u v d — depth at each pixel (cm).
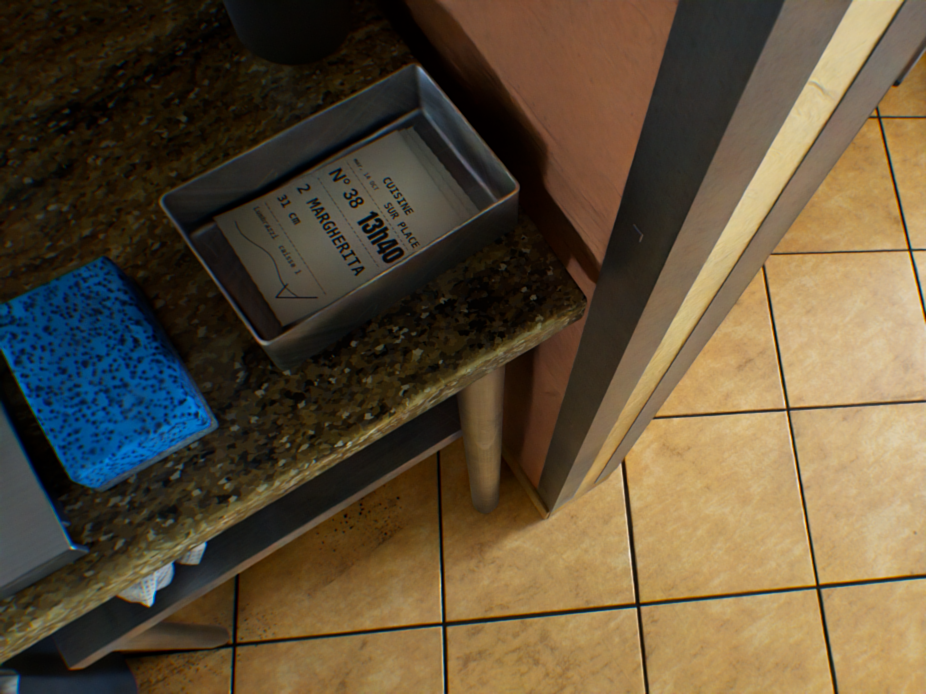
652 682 126.1
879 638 133.2
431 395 46.7
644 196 40.2
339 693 119.6
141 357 41.3
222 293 43.3
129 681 113.4
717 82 30.1
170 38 51.3
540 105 45.7
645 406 85.5
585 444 82.6
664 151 36.1
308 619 122.2
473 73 52.2
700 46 29.8
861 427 144.9
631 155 39.4
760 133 34.1
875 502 140.7
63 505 41.7
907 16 32.7
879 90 39.1
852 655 131.7
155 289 46.0
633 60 34.6
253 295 46.5
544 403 87.0
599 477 122.8
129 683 113.1
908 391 148.5
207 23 52.1
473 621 125.6
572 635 126.7
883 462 143.3
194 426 42.0
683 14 29.7
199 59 51.1
